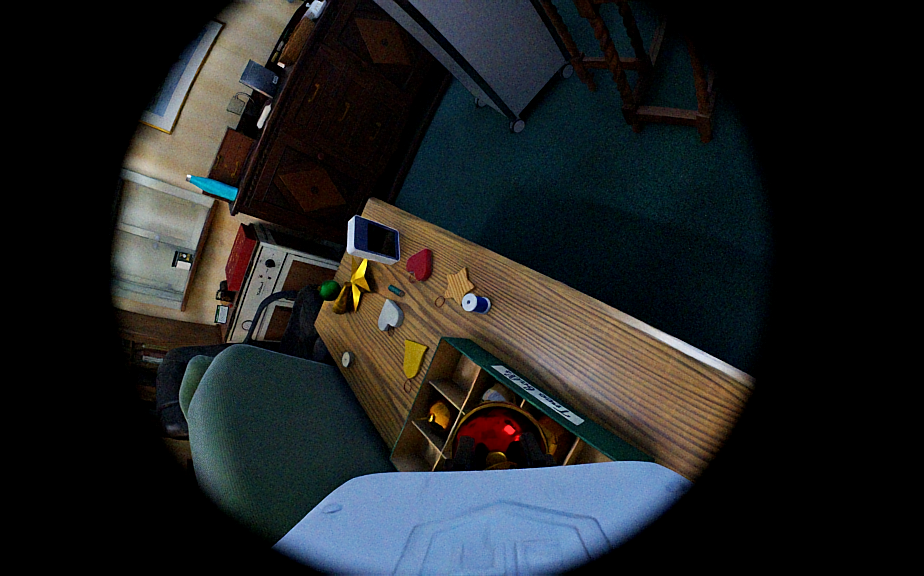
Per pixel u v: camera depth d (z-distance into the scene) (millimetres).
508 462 136
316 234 1783
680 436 273
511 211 1380
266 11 1518
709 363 276
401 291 627
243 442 405
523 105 1352
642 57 881
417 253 617
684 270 863
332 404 652
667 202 942
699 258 841
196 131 1556
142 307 1654
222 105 1594
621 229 1030
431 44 1170
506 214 1395
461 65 1108
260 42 1580
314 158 1622
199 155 1614
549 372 391
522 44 1136
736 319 733
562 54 1230
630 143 1074
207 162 1657
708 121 771
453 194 1683
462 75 1315
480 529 54
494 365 408
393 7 1003
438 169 1836
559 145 1290
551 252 1195
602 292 1024
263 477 371
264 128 1406
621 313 357
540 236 1246
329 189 1739
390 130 1838
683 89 965
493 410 168
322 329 847
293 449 459
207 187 1339
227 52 1491
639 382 317
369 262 764
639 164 1034
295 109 1464
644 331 329
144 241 1627
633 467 70
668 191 946
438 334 542
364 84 1632
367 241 630
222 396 470
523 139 1438
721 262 795
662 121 909
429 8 923
